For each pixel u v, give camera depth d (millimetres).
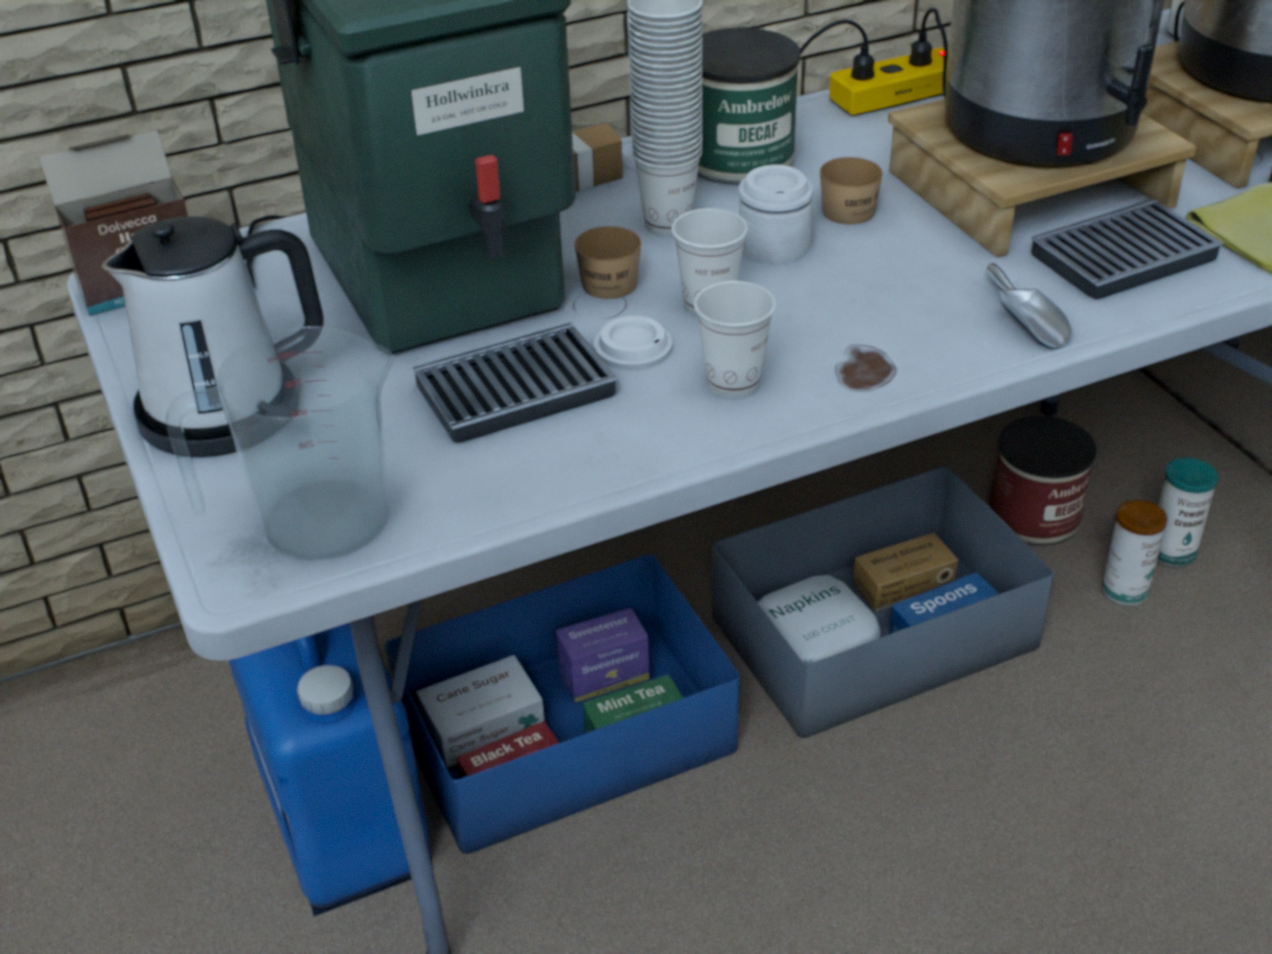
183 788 2330
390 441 1753
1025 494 2642
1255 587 2608
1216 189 2147
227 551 1616
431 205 1717
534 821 2241
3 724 2438
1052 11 1874
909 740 2369
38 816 2296
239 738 2404
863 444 1768
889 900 2149
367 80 1605
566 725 2403
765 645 2390
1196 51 2168
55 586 2457
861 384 1815
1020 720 2395
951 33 2026
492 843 2229
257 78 2130
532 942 2110
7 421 2262
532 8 1636
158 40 2045
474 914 2147
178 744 2397
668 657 2510
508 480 1695
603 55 2336
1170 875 2169
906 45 2564
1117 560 2539
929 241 2059
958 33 1992
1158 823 2239
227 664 2527
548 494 1675
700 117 2009
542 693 2456
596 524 1661
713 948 2096
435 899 1991
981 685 2453
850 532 2612
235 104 2138
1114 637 2527
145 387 1726
